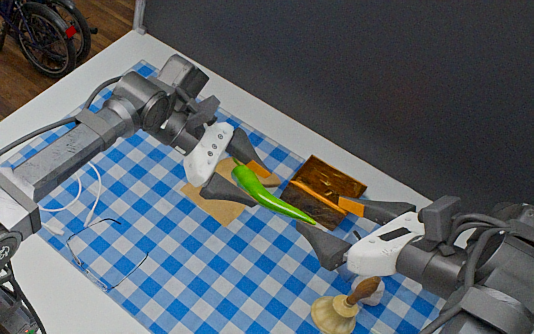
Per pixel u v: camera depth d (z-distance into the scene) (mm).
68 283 976
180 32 1301
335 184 1030
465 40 866
